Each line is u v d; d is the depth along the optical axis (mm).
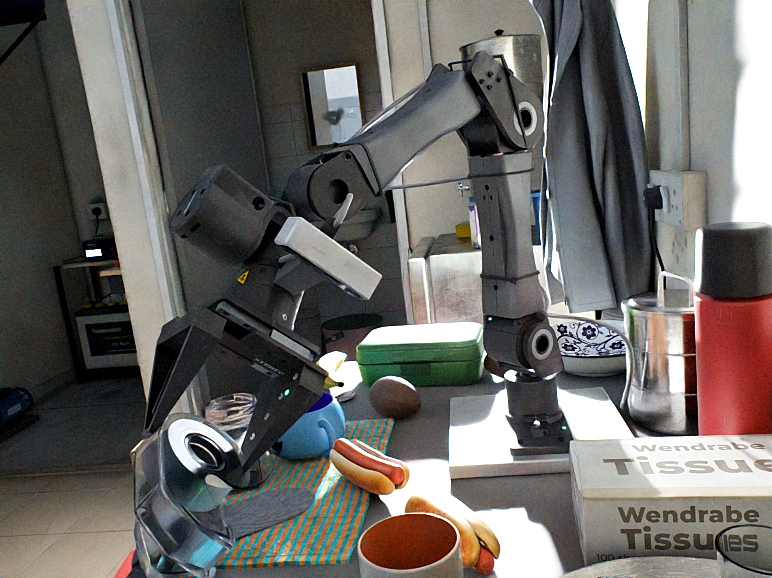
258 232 583
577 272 1256
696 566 541
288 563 638
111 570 2012
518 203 768
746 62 786
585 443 662
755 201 792
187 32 2730
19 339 3660
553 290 1411
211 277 2776
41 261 3891
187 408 2609
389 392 943
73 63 4039
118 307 3930
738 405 673
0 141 3654
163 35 2552
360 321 3342
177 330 530
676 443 641
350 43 3809
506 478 757
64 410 3561
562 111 1233
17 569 2082
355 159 663
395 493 752
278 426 559
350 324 3296
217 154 2904
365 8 3760
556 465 752
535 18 2177
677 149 1036
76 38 2383
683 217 964
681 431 804
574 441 669
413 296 1862
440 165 2310
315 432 833
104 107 2421
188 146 2670
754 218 799
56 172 4100
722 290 658
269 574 629
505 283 786
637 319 812
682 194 959
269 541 676
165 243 2518
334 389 1125
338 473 806
